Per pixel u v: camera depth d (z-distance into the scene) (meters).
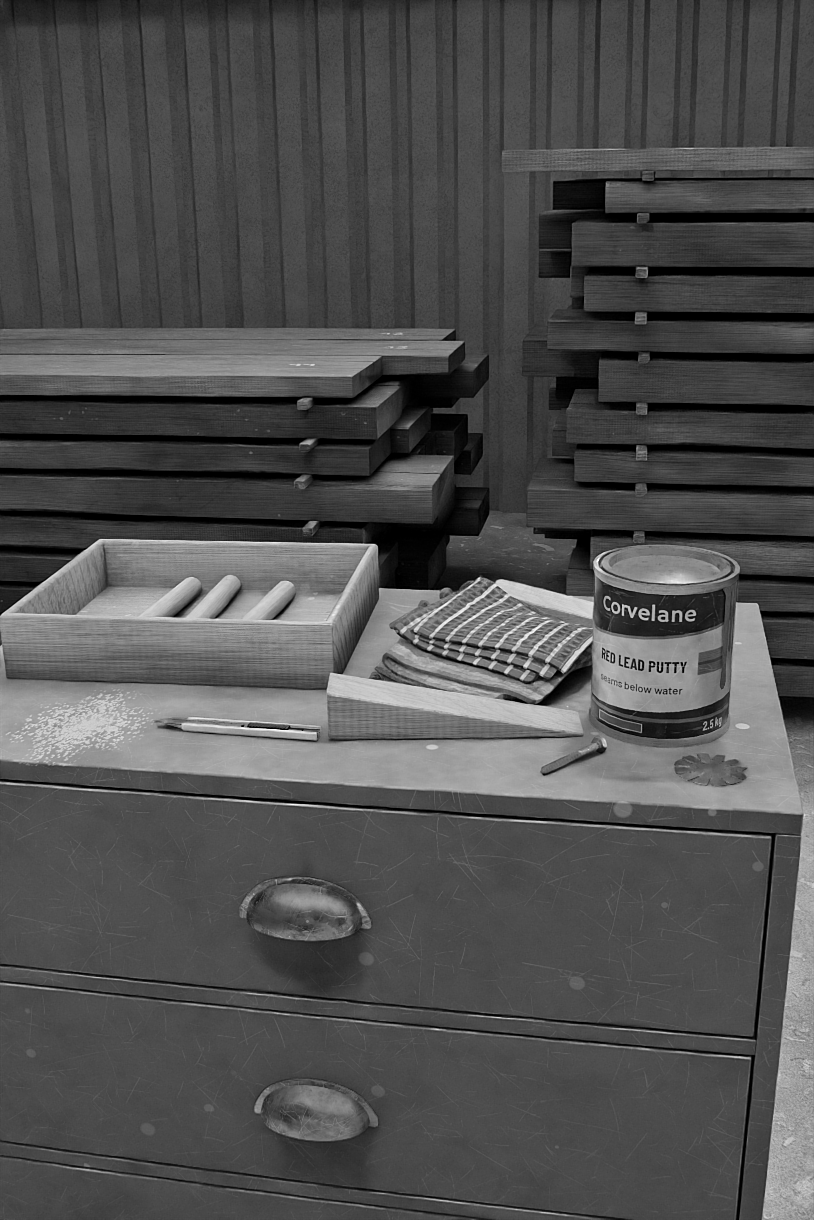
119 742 1.016
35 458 3.116
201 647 1.115
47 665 1.139
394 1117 1.032
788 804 0.898
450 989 0.983
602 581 0.986
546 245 3.381
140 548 1.352
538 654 1.082
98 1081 1.076
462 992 0.982
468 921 0.961
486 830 0.933
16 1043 1.079
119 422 3.054
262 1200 1.086
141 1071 1.064
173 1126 1.077
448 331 3.696
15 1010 1.068
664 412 2.819
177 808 0.975
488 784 0.936
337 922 0.958
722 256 2.688
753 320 2.757
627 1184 1.013
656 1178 1.006
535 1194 1.032
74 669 1.137
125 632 1.119
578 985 0.961
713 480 2.842
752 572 2.896
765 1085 0.961
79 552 3.236
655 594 0.954
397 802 0.939
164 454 3.053
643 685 0.979
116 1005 1.046
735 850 0.903
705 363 2.765
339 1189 1.067
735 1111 0.973
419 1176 1.047
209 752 0.996
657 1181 1.007
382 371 3.238
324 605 1.300
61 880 1.016
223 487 3.054
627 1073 0.979
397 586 3.429
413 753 0.988
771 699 1.075
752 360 2.780
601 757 0.976
